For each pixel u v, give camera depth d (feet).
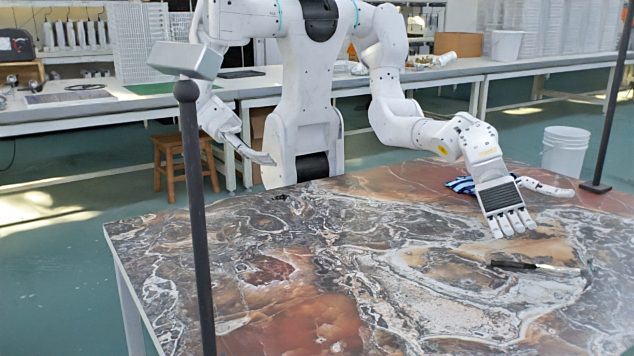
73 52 14.932
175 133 10.817
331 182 4.463
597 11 17.446
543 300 2.660
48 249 8.408
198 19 4.685
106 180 11.781
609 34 18.307
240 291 2.747
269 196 4.132
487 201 3.176
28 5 13.845
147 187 11.321
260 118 11.009
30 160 13.332
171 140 10.246
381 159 13.413
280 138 4.464
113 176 12.061
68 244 8.587
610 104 4.026
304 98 4.422
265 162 4.243
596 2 17.256
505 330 2.413
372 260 3.085
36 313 6.641
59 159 13.419
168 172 10.212
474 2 26.511
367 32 4.531
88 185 11.449
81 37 15.248
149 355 5.842
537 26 15.828
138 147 14.571
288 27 4.066
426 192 4.221
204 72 1.537
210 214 3.771
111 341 6.086
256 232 3.469
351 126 17.146
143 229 3.515
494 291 2.746
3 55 9.986
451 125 3.637
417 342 2.327
